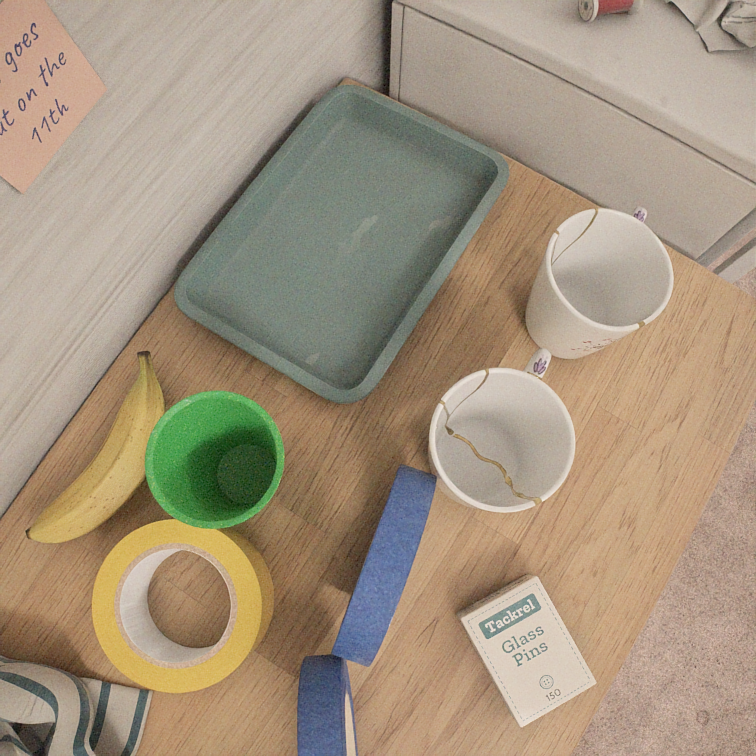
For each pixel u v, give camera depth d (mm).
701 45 456
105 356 461
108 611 375
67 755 356
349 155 510
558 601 422
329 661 344
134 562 383
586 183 566
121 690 405
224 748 399
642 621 417
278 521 439
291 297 478
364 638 311
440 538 435
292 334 470
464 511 439
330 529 437
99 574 381
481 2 467
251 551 411
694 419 454
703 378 463
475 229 463
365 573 306
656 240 384
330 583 427
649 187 520
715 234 520
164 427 353
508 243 493
